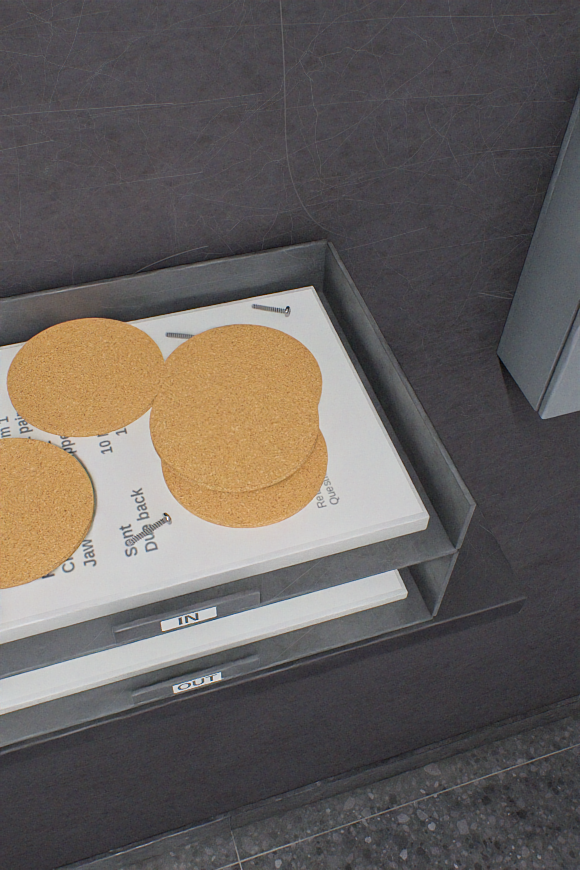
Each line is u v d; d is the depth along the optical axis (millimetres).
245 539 479
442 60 531
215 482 473
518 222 661
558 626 1417
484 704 1624
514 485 989
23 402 530
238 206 566
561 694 1745
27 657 447
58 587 457
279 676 546
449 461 479
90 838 1483
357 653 558
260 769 1492
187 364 535
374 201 600
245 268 592
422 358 753
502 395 838
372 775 1714
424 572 555
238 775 1478
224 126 518
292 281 615
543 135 603
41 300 557
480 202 633
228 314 593
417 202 613
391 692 1402
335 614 555
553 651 1511
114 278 565
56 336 567
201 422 500
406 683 1392
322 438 521
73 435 519
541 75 563
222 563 469
